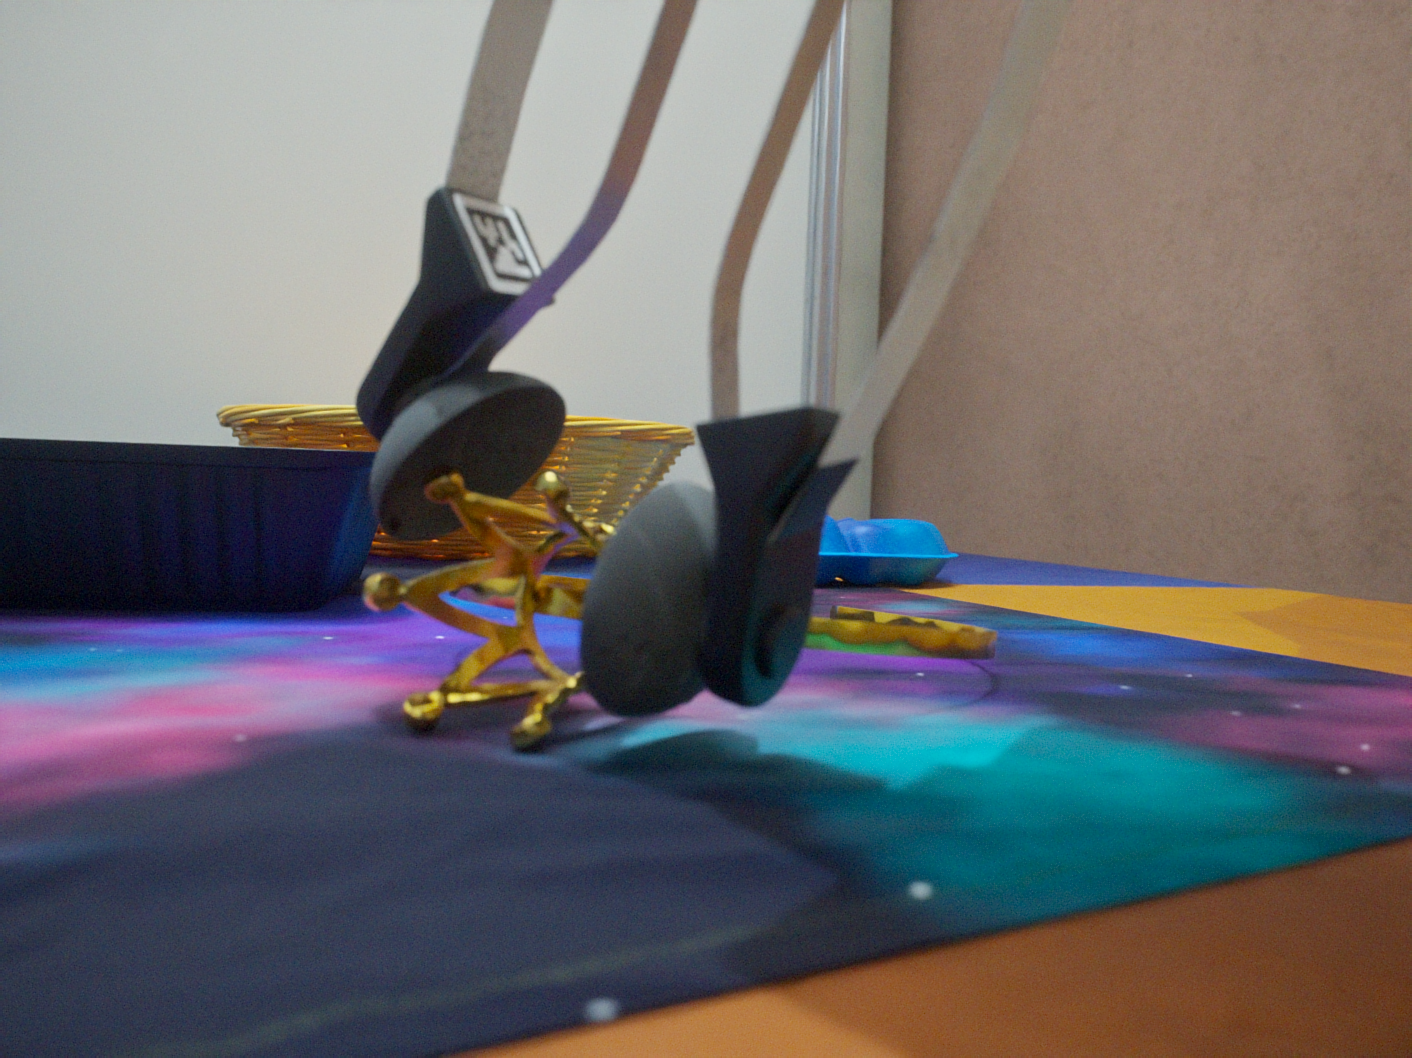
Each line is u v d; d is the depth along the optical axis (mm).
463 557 532
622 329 800
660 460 574
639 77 167
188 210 658
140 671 237
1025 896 126
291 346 691
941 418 933
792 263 868
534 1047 91
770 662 169
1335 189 634
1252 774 184
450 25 727
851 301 997
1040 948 114
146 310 650
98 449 306
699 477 839
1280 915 125
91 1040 88
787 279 867
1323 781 181
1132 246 760
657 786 164
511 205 754
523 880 125
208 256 665
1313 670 295
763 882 127
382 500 198
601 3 777
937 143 941
